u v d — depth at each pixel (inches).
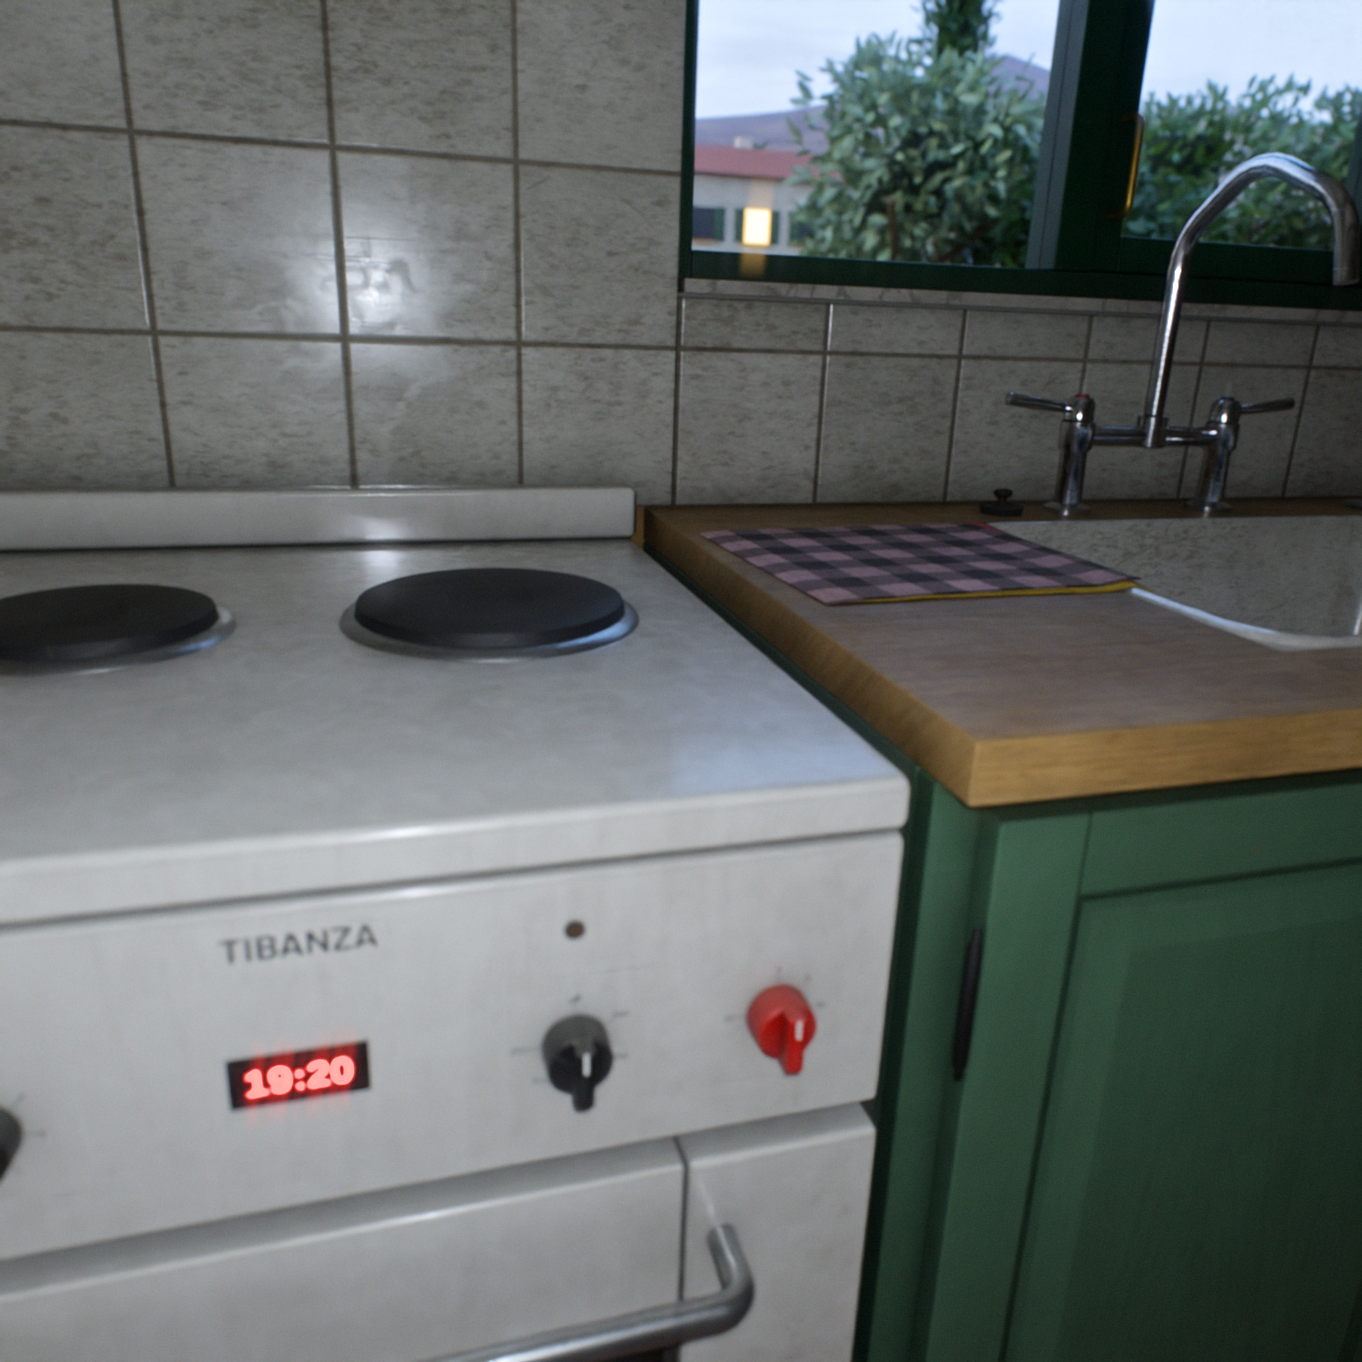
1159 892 22.39
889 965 21.30
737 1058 20.81
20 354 33.89
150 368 35.04
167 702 22.17
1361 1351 30.31
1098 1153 24.11
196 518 35.62
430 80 34.76
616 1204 20.68
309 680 23.79
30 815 17.14
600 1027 19.31
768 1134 21.76
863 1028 21.49
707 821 18.85
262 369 36.00
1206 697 21.82
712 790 18.99
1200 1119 24.76
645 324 39.13
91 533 34.86
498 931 18.44
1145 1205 25.17
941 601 28.71
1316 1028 24.93
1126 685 22.38
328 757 19.77
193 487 35.96
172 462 36.10
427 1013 18.54
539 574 31.72
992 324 43.03
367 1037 18.35
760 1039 19.94
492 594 29.74
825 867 19.99
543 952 18.82
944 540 36.31
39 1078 16.92
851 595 28.42
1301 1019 24.67
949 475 44.59
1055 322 43.79
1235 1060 24.46
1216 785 22.37
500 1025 19.04
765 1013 19.96
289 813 17.53
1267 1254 27.19
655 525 39.82
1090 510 44.53
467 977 18.54
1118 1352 26.68
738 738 21.41
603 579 33.94
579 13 35.38
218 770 19.04
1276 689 22.49
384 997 18.21
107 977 16.72
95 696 22.35
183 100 33.03
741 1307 19.97
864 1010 21.35
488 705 22.69
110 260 33.79
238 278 34.96
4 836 16.44
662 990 19.80
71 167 32.75
